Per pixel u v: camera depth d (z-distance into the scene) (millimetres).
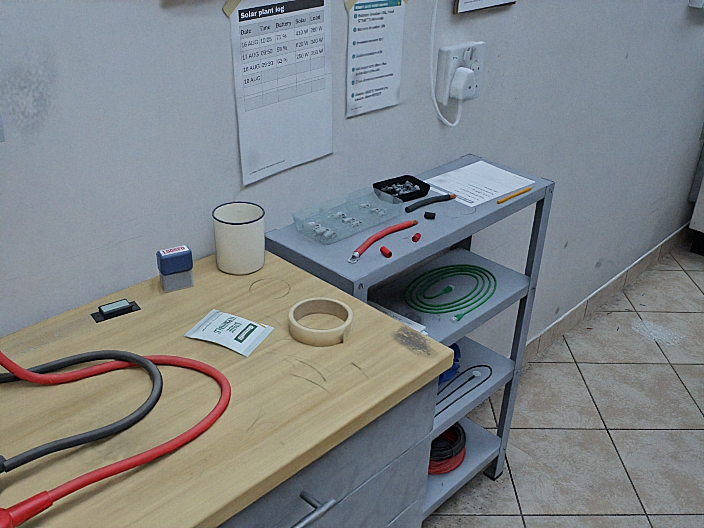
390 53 1369
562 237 2272
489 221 1402
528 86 1787
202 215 1183
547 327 2445
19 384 895
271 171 1255
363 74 1335
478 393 1674
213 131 1137
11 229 953
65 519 716
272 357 965
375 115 1408
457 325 1483
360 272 1173
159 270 1082
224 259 1138
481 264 1714
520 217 2012
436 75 1500
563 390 2286
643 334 2580
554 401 2237
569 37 1850
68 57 925
